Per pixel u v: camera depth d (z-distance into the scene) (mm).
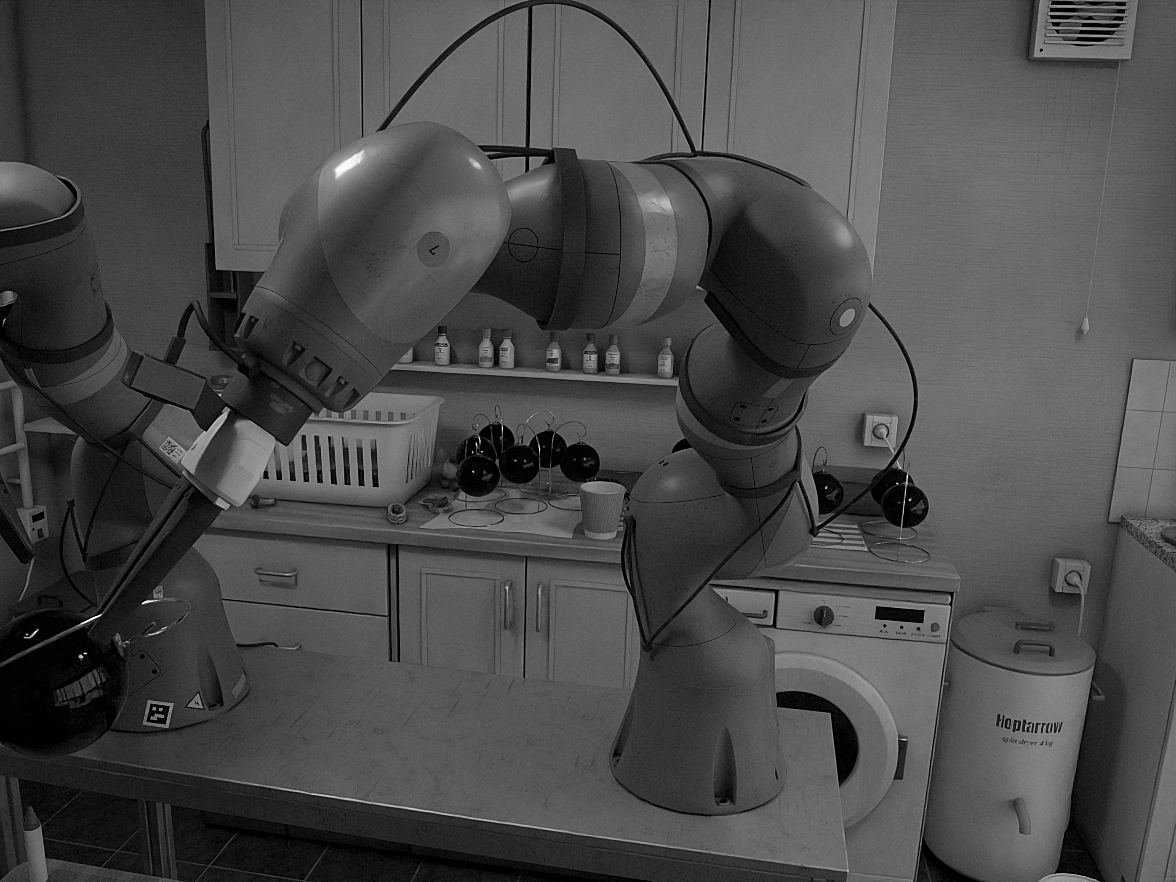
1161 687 2169
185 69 2631
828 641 2062
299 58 2253
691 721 1201
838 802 1230
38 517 2788
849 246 842
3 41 2634
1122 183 2309
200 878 2307
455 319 2658
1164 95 2252
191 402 597
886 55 2045
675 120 2143
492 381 2679
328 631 2252
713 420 1007
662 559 1173
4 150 2673
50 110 2721
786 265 831
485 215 642
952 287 2427
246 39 2263
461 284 651
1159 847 2178
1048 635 2342
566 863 1167
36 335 1110
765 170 890
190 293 2771
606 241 719
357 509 2288
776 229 841
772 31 2072
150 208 2735
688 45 2107
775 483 1085
